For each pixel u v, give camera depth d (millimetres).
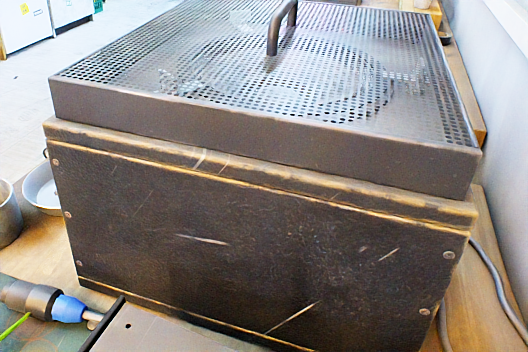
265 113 256
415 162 237
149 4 4474
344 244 272
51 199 506
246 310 337
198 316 363
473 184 561
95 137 298
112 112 292
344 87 294
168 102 272
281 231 284
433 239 248
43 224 480
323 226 270
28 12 3117
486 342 366
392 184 248
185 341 273
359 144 243
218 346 270
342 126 244
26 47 3254
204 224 305
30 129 2184
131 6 4385
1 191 479
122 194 318
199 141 280
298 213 272
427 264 258
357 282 284
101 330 277
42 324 367
